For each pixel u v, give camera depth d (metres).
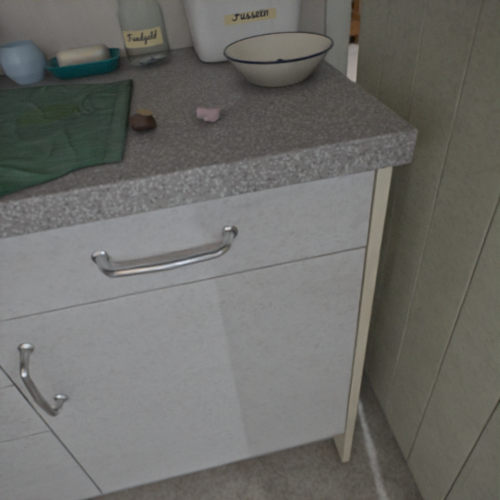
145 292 0.543
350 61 3.502
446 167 0.607
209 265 0.535
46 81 0.695
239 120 0.487
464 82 0.534
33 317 0.529
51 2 0.710
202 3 0.623
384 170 0.498
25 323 0.533
